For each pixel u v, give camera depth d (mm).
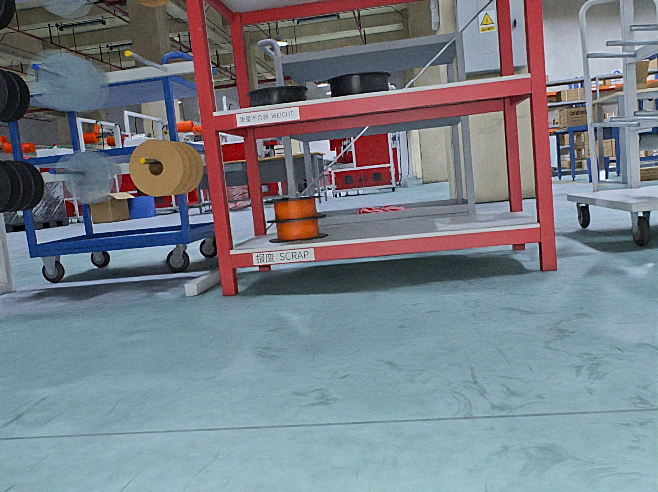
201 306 1711
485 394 839
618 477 591
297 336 1264
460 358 1008
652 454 629
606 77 11861
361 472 654
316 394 908
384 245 1758
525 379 881
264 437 772
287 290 1826
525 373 906
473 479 616
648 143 7518
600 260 1785
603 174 6282
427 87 1686
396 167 13161
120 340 1395
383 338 1180
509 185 2139
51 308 1944
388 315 1368
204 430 815
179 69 2236
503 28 2066
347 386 929
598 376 863
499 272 1760
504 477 613
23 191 2295
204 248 2925
